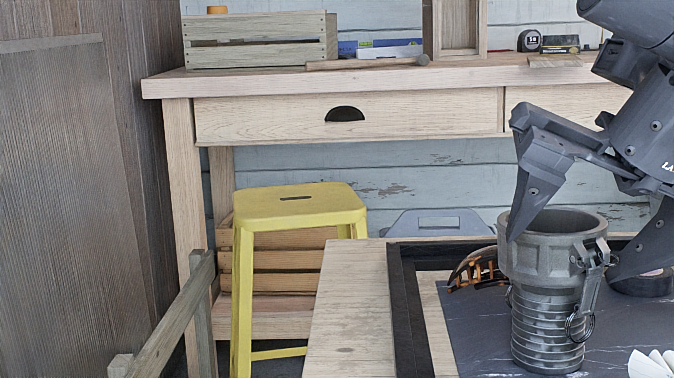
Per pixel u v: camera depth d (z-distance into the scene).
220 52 1.898
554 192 0.435
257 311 1.997
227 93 1.789
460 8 2.090
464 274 0.731
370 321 0.630
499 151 2.423
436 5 1.941
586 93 1.806
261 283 2.088
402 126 1.846
